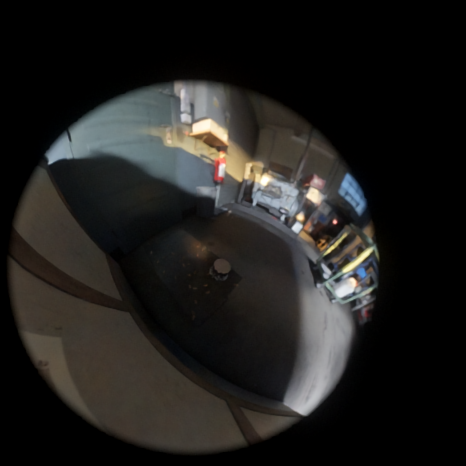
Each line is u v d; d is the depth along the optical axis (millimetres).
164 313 460
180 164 565
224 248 775
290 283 537
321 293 412
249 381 206
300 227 874
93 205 307
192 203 1073
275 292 506
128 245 721
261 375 211
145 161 363
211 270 335
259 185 1076
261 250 776
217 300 281
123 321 205
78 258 165
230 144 619
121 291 353
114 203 421
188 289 306
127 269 642
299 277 565
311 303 390
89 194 246
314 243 1099
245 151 931
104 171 227
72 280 102
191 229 965
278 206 1080
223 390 148
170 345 306
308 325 297
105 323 134
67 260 110
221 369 275
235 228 1010
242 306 474
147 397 50
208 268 359
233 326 409
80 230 248
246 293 522
